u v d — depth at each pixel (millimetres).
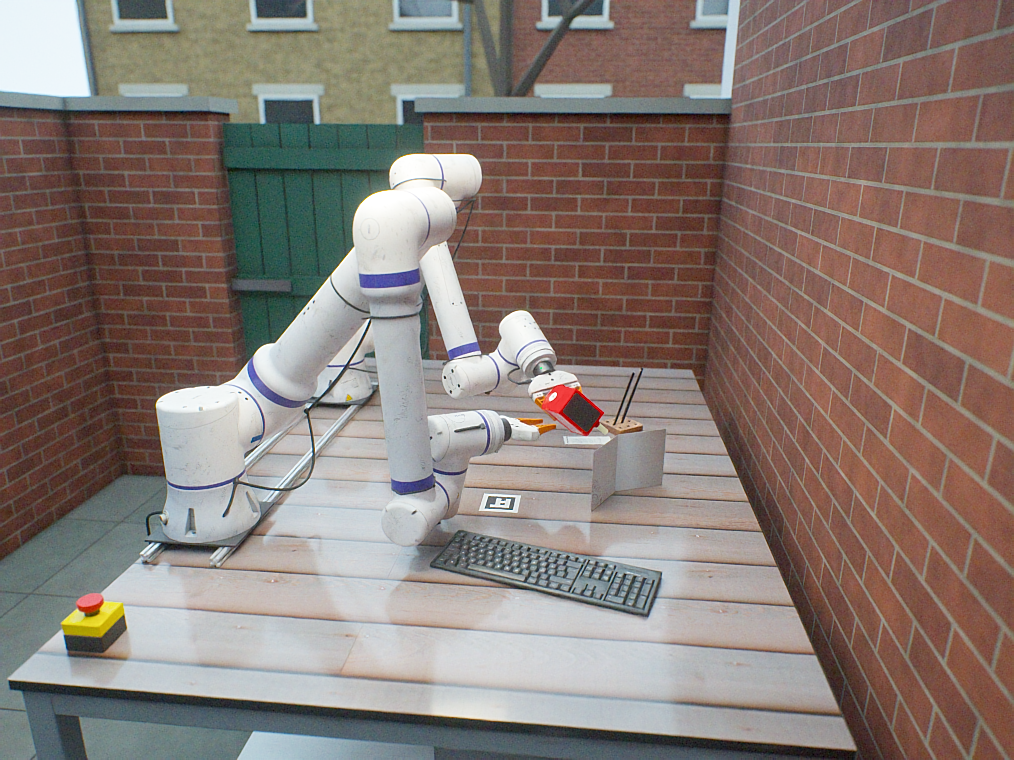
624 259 3417
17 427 3279
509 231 3433
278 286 3690
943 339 1183
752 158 2678
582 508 1767
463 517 1720
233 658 1244
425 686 1184
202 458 1519
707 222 3329
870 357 1485
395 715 1134
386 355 1398
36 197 3335
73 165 3555
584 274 3457
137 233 3625
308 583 1457
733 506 1784
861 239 1562
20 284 3262
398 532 1478
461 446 1566
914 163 1318
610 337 3536
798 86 2102
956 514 1120
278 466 1980
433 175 2034
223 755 2208
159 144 3481
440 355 3653
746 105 2825
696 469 1986
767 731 1099
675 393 2591
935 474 1191
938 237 1215
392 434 1446
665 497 1826
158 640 1287
